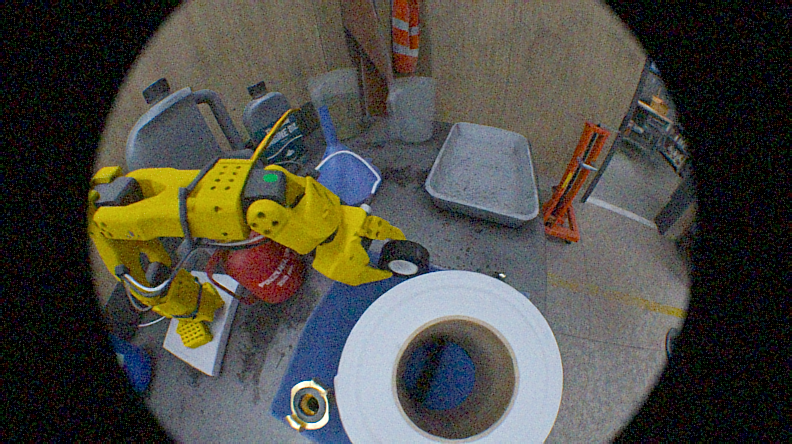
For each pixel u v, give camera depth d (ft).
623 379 1.743
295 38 1.433
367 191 1.175
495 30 2.885
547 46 2.598
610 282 3.081
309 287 0.866
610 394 1.693
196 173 0.343
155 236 0.259
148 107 0.605
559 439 1.566
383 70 2.211
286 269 0.765
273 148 1.274
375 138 1.723
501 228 0.966
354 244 0.530
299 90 1.782
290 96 1.713
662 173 5.381
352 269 0.560
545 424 0.221
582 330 2.672
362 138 1.754
